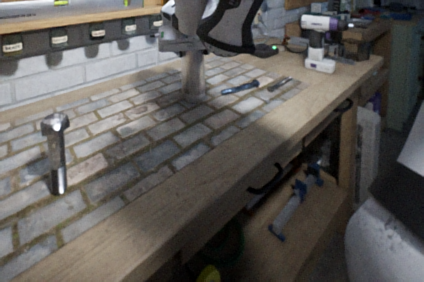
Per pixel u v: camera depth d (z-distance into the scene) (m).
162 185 0.417
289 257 0.818
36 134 0.569
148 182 0.422
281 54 1.087
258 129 0.559
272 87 0.731
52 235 0.339
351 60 0.936
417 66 1.937
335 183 1.117
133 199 0.390
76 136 0.556
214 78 0.849
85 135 0.558
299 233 0.893
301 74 0.860
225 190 0.404
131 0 0.840
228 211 0.506
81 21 0.691
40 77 0.761
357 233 0.103
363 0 2.350
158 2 0.991
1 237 0.339
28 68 0.740
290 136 0.535
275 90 0.743
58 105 0.704
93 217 0.363
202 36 0.412
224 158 0.474
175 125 0.584
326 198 1.028
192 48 0.632
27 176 0.445
